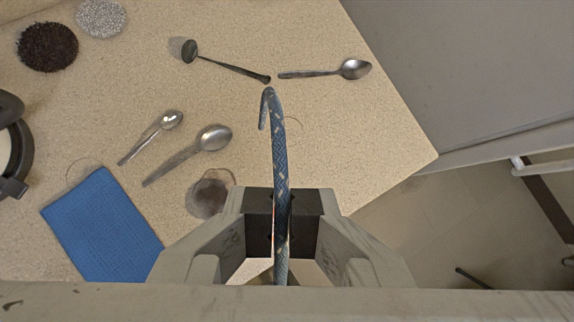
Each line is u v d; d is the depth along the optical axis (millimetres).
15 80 478
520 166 647
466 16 545
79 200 452
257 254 87
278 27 555
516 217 1548
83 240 442
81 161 469
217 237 70
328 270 82
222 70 526
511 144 596
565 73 453
